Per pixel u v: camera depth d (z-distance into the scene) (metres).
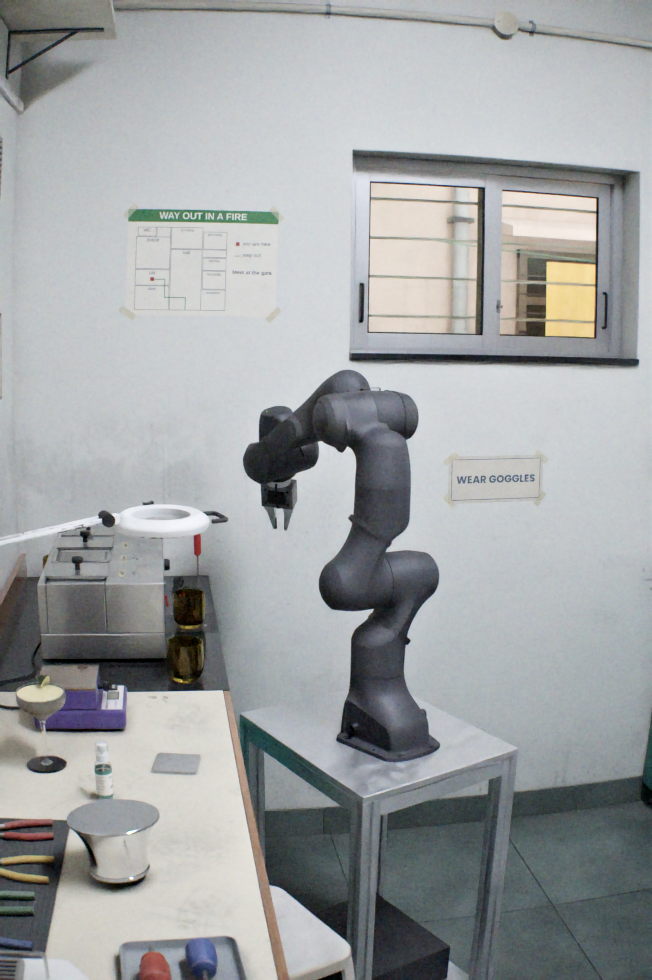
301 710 2.242
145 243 2.805
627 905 2.697
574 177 3.087
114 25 2.405
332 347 2.935
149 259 2.814
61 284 2.788
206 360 2.886
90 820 1.342
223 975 1.143
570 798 3.296
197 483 2.939
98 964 1.151
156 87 2.736
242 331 2.889
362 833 1.846
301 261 2.882
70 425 2.855
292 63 2.783
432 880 2.891
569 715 3.250
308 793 3.151
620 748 3.305
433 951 2.146
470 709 3.188
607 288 3.190
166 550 2.956
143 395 2.874
